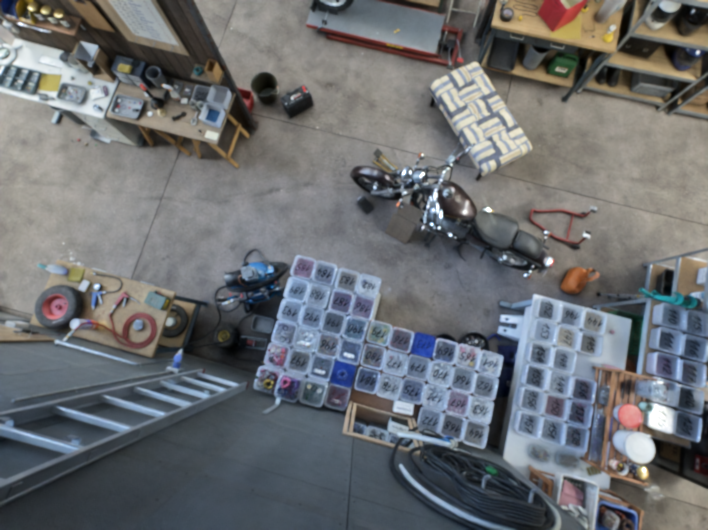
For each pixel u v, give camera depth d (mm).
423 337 3479
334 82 4894
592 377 3532
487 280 4425
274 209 4593
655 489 4021
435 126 4776
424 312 4364
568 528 2072
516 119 4788
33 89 4035
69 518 1073
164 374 3027
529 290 4402
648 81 4710
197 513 1252
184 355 4135
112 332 3472
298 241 4521
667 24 3918
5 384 1932
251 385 3542
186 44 3482
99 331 3474
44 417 1647
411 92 4863
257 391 3355
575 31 3981
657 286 4231
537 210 4545
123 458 1486
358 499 1698
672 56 4272
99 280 3559
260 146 4741
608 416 3186
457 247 4457
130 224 4570
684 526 3960
